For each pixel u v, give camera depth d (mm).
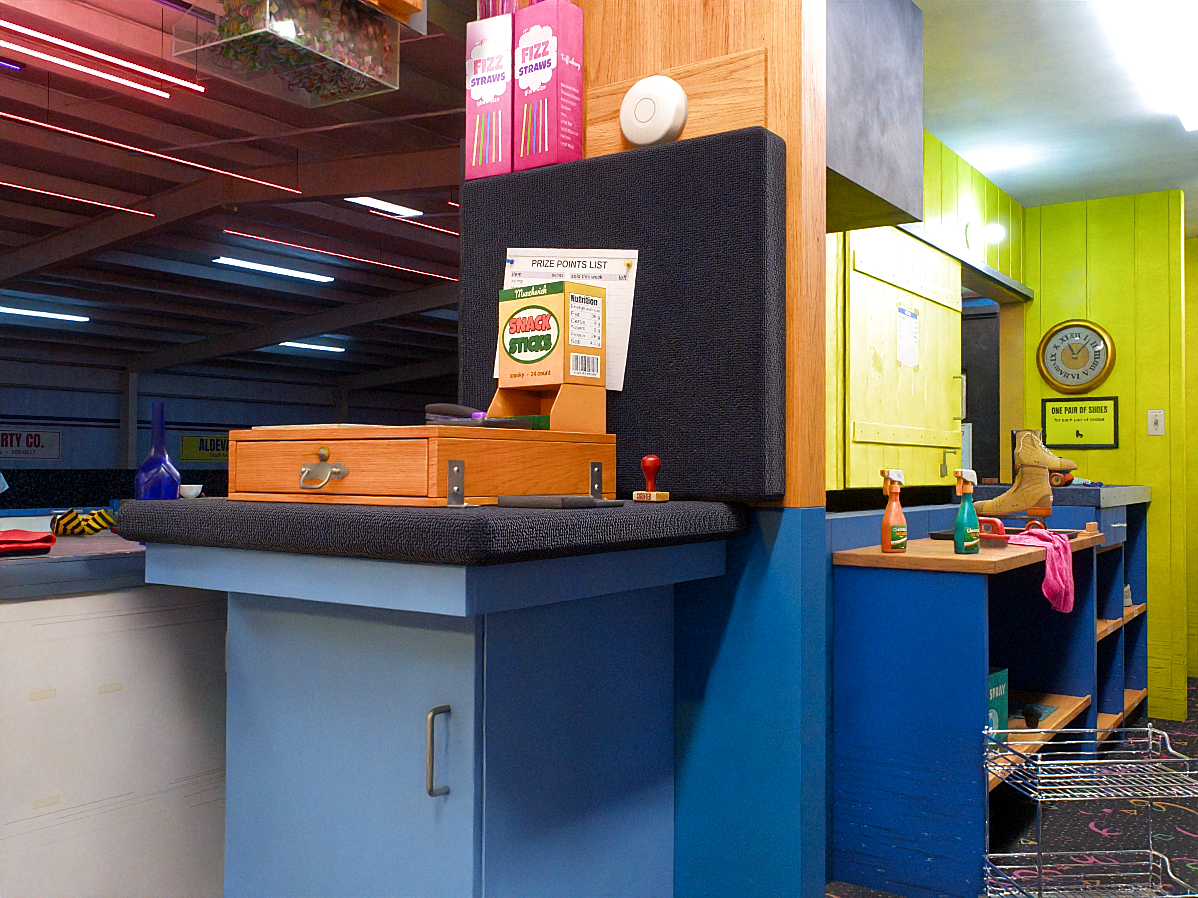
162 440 1909
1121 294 4988
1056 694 3915
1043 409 5153
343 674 1608
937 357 4039
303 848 1650
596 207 1880
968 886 2732
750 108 1812
